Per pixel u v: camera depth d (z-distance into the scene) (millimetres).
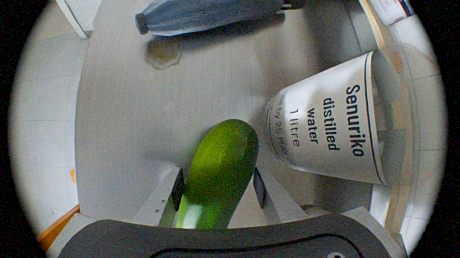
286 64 204
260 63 190
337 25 276
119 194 128
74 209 401
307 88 123
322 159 110
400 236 75
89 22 650
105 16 128
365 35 283
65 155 708
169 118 150
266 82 190
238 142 116
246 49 185
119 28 135
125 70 137
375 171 73
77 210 385
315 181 209
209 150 116
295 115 128
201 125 160
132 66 140
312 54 227
